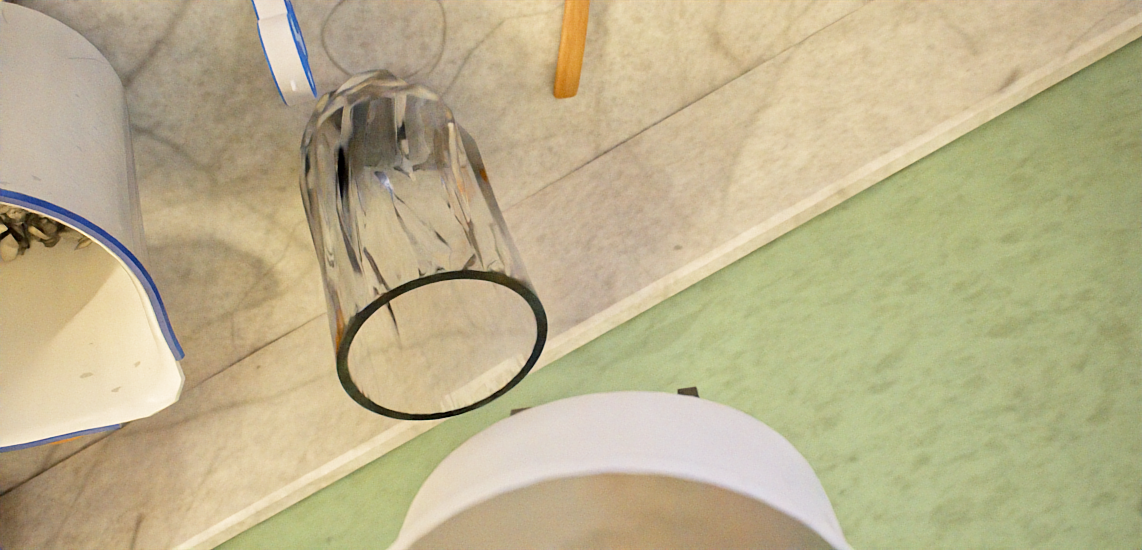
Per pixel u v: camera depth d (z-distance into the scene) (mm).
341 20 441
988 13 482
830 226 468
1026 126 456
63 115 355
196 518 499
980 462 378
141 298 344
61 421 370
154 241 489
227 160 471
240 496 496
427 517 129
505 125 505
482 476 158
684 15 494
